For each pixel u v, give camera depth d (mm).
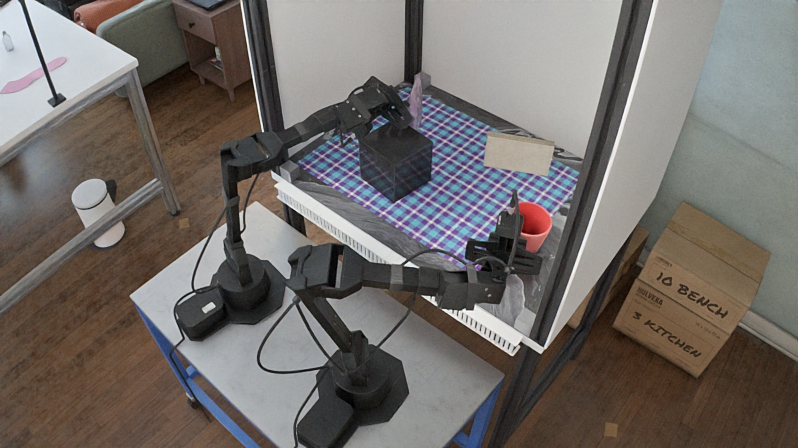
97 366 2060
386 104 1397
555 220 1459
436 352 1395
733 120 1767
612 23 1311
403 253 1386
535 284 1324
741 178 1863
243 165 1187
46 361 2056
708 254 1842
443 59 1759
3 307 1991
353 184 1542
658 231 2267
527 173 1574
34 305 2240
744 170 1837
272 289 1508
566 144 1631
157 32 2962
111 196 2389
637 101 778
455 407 1295
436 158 1613
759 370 2030
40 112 1817
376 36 1649
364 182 1548
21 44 2195
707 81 1759
